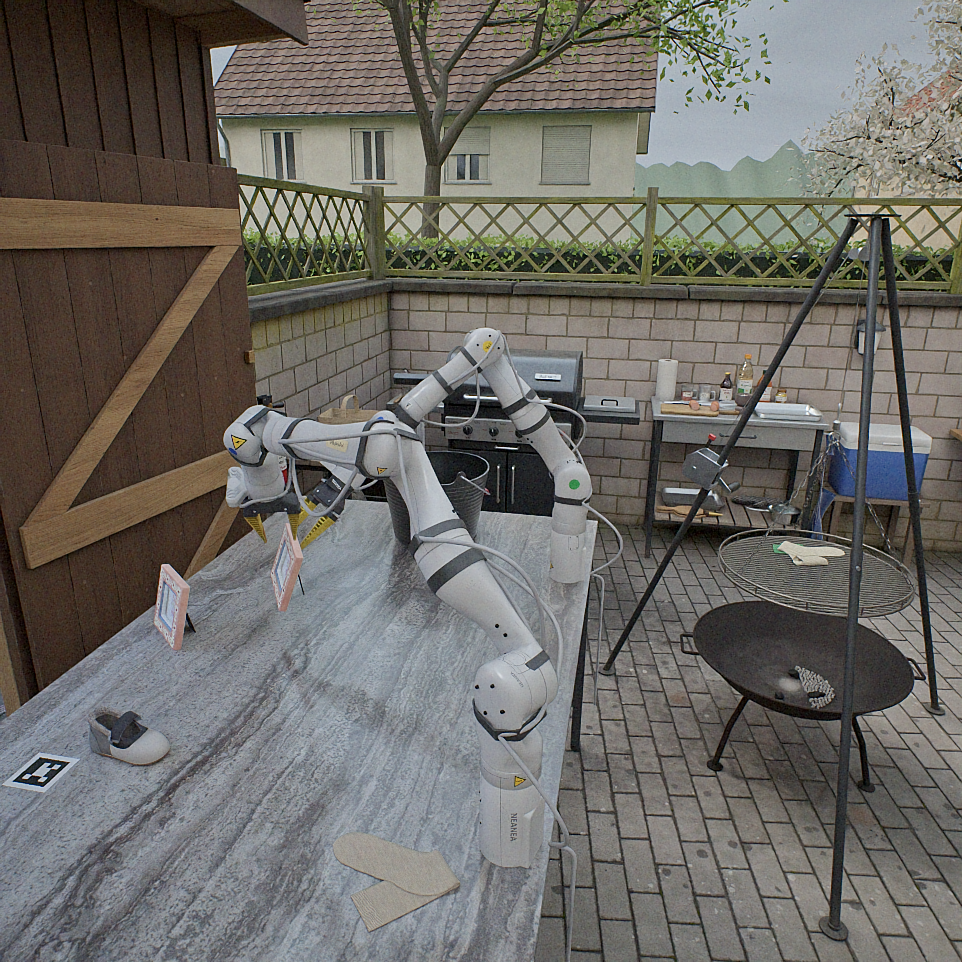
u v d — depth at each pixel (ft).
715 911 6.699
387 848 3.683
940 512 14.279
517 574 6.675
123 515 6.757
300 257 33.257
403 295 14.983
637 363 14.508
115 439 6.638
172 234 6.860
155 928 3.254
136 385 6.705
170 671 5.142
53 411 6.027
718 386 14.346
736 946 6.372
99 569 6.661
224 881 3.493
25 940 3.191
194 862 3.595
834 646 8.993
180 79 7.795
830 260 7.199
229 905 3.369
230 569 6.695
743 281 13.984
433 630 5.717
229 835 3.758
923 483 14.172
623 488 15.356
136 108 7.131
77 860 3.597
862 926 6.573
